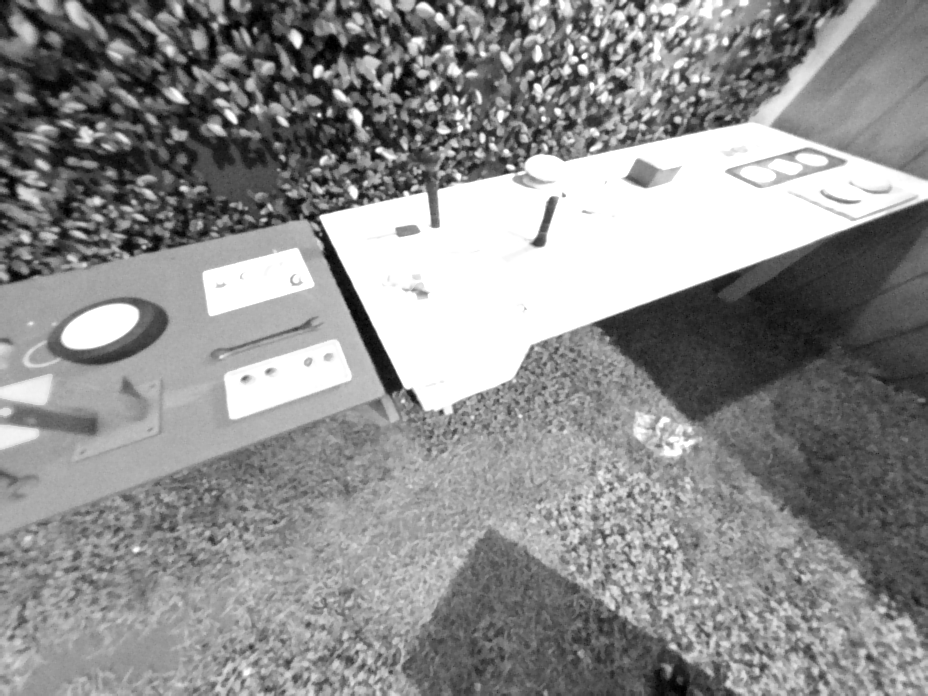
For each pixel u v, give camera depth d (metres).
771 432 1.206
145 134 0.645
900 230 1.100
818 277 1.354
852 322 1.320
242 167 0.766
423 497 1.081
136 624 0.885
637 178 0.974
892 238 1.121
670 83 1.019
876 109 1.026
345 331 0.636
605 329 1.482
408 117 0.778
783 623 0.861
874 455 1.156
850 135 1.098
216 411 0.533
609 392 1.291
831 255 1.282
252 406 0.534
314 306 0.679
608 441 1.190
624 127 1.120
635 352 1.436
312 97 0.653
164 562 0.958
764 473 1.116
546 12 0.703
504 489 1.095
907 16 0.910
